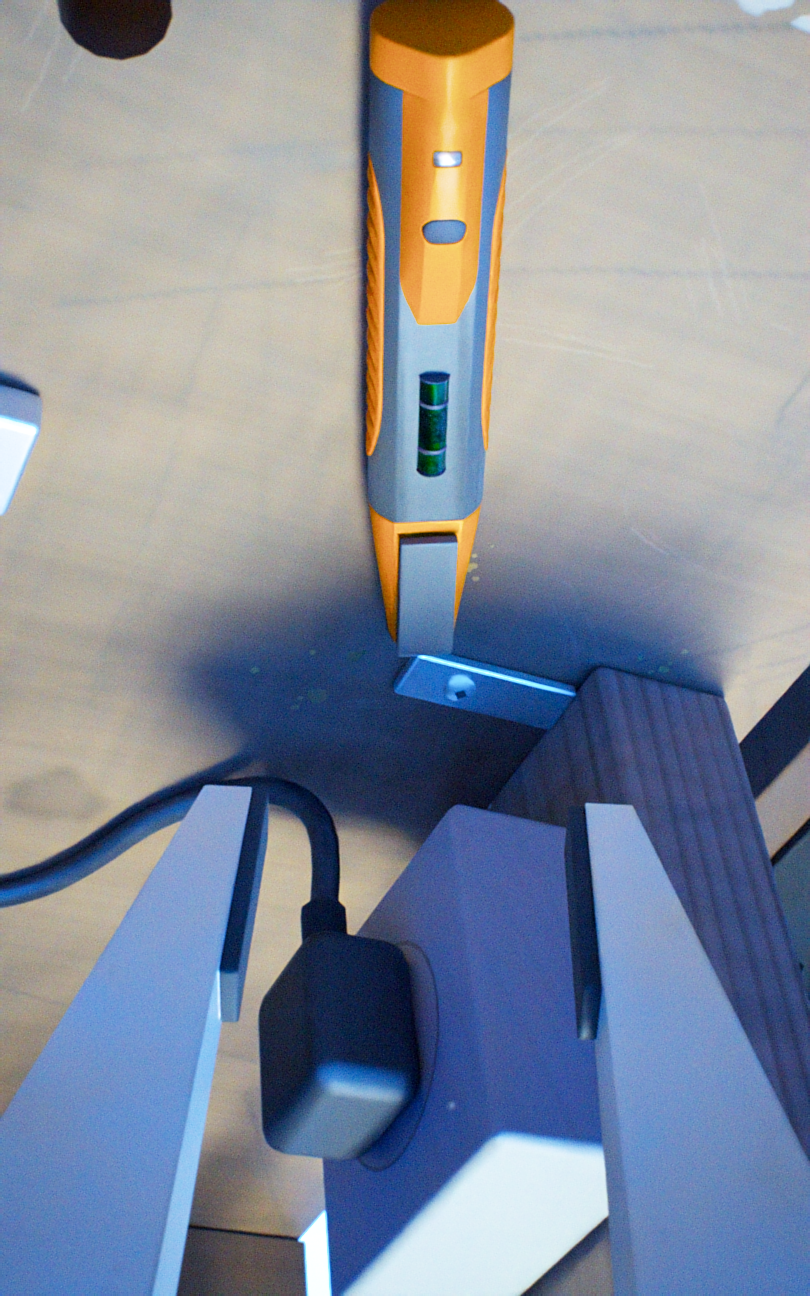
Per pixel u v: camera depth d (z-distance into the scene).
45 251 0.357
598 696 0.454
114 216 0.352
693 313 0.382
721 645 0.460
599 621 0.449
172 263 0.361
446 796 0.495
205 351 0.378
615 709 0.450
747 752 0.561
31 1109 0.167
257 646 0.445
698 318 0.383
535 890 0.409
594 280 0.373
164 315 0.370
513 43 0.321
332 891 0.435
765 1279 0.153
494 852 0.411
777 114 0.349
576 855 0.206
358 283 0.369
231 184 0.349
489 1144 0.364
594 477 0.414
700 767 0.449
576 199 0.359
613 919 0.195
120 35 0.334
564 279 0.372
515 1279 0.409
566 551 0.430
